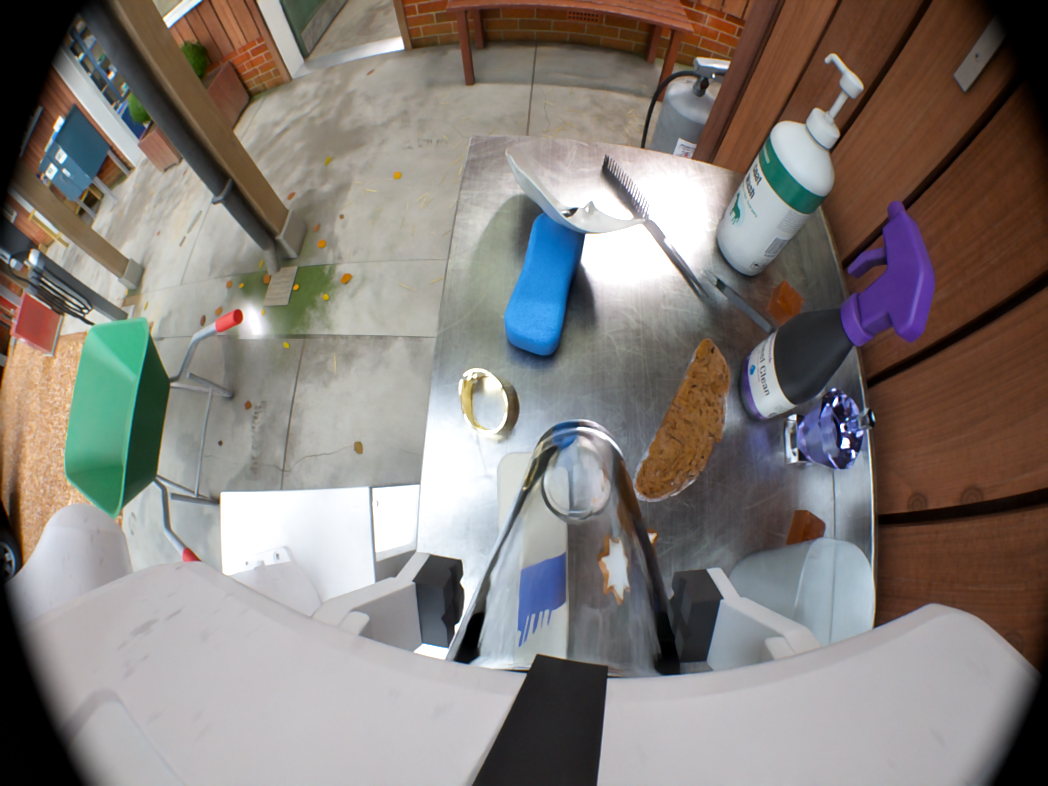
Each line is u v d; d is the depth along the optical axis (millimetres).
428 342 1311
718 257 427
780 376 303
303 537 442
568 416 375
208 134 722
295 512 450
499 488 303
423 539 343
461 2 1249
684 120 870
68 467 577
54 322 1268
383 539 1131
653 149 1056
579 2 1250
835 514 347
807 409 380
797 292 420
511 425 363
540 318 351
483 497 355
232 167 884
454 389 380
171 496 843
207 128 709
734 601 73
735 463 365
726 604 73
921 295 141
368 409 1248
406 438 1227
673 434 358
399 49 1817
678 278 417
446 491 355
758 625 63
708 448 356
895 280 164
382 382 1273
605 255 421
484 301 404
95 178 1325
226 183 894
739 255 398
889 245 169
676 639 83
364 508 456
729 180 463
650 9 1266
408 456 1212
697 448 356
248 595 51
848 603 293
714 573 86
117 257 1178
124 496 594
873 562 267
